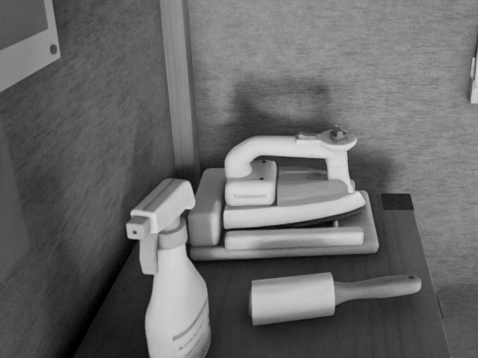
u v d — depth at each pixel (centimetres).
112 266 72.5
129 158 77.8
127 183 77.3
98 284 68.1
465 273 123.2
